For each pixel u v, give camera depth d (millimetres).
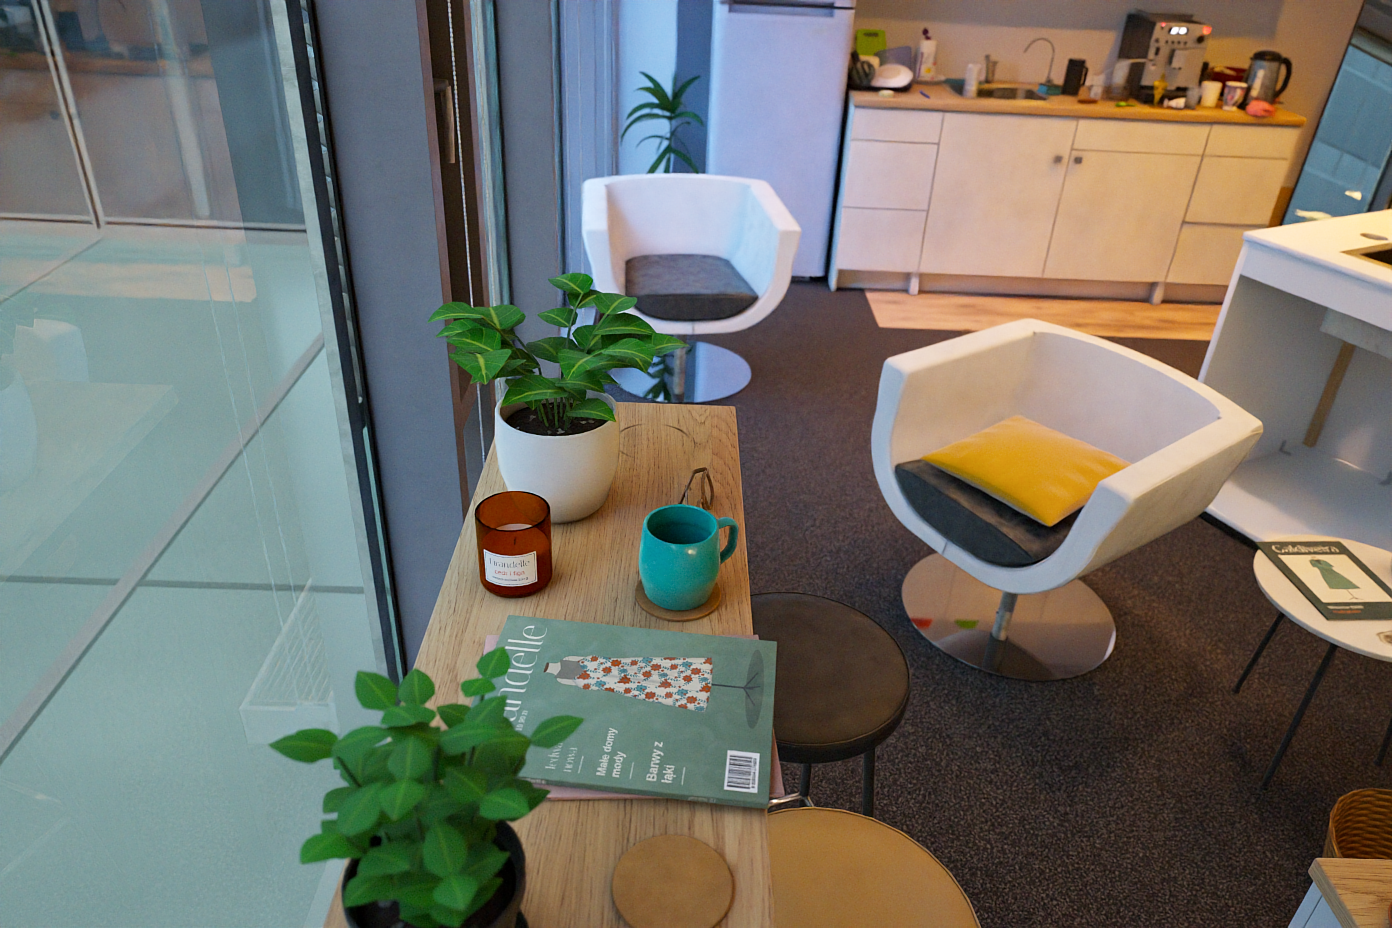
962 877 2038
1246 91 4517
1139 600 2862
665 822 838
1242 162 4528
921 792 2224
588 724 912
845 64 4430
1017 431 2581
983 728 2401
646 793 852
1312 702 2529
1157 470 2156
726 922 760
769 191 3853
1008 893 2011
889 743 2346
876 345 4347
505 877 686
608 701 938
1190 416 2450
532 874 789
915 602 2791
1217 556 3070
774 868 1169
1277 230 2945
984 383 2720
